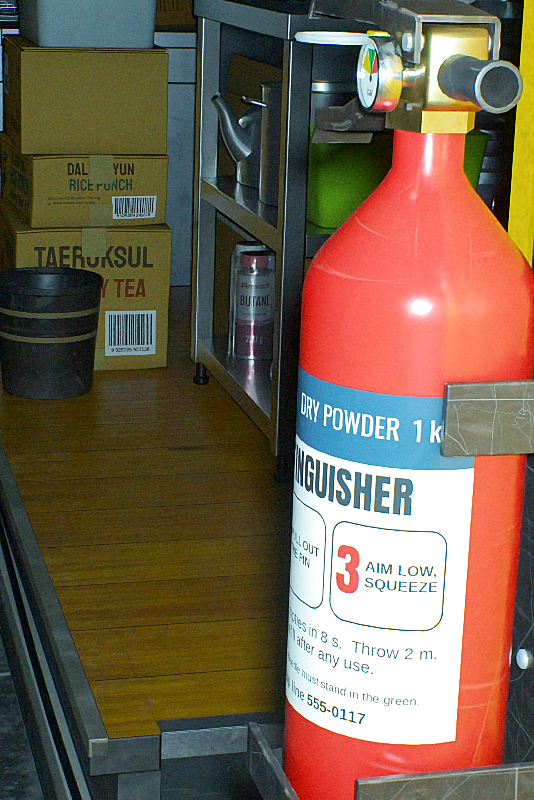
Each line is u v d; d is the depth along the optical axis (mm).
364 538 596
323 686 620
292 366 2684
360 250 584
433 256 575
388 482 587
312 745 630
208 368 3183
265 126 2872
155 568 2359
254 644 2121
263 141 2886
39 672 2387
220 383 3091
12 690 2565
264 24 2658
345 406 588
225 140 3063
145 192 3346
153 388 3271
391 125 589
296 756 641
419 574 595
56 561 2372
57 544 2437
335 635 611
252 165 3067
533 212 649
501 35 2617
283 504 2639
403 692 607
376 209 590
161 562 2382
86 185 3306
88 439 2935
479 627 610
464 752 621
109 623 2169
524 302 588
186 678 2018
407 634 601
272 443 2729
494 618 615
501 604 616
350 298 580
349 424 589
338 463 595
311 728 629
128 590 2278
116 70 3274
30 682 2421
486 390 575
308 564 617
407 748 614
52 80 3250
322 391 595
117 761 1872
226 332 3570
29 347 3131
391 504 589
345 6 635
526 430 583
